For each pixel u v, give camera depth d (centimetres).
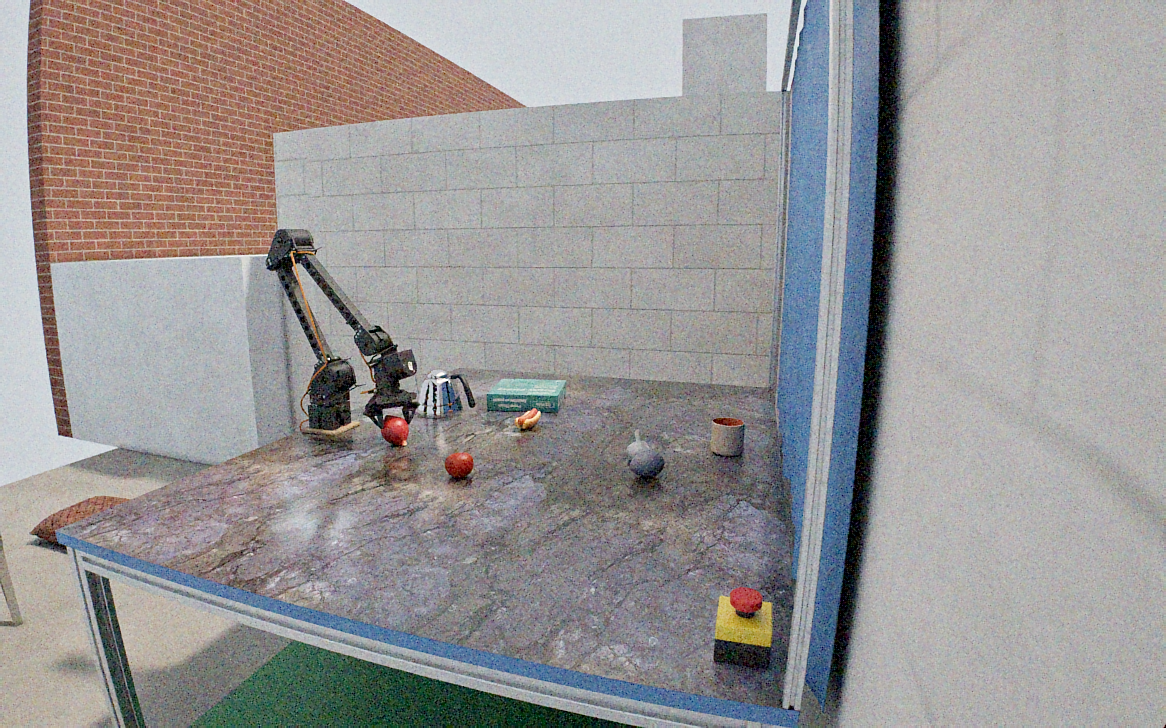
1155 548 15.2
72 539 102.2
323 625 84.2
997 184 29.6
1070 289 21.8
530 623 81.9
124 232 440.7
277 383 360.8
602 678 71.2
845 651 63.9
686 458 147.2
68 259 398.9
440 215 319.5
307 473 137.5
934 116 41.2
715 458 147.1
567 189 296.0
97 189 415.8
